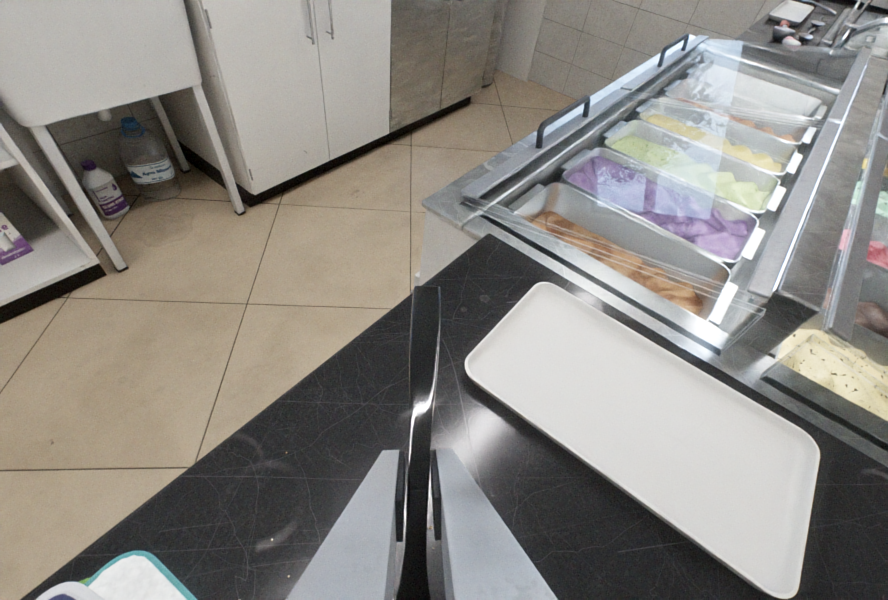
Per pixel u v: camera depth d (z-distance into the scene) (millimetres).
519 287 519
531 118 2793
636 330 494
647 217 770
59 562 1024
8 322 1422
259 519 327
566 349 462
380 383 414
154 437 1231
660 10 2480
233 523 324
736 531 357
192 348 1432
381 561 91
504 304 498
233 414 1300
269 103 1642
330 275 1712
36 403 1259
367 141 2175
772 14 1457
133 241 1715
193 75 1419
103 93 1261
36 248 1483
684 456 396
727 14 2312
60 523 1074
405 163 2290
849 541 365
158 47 1299
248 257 1727
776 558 347
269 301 1594
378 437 379
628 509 362
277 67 1589
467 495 120
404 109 2260
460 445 383
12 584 989
